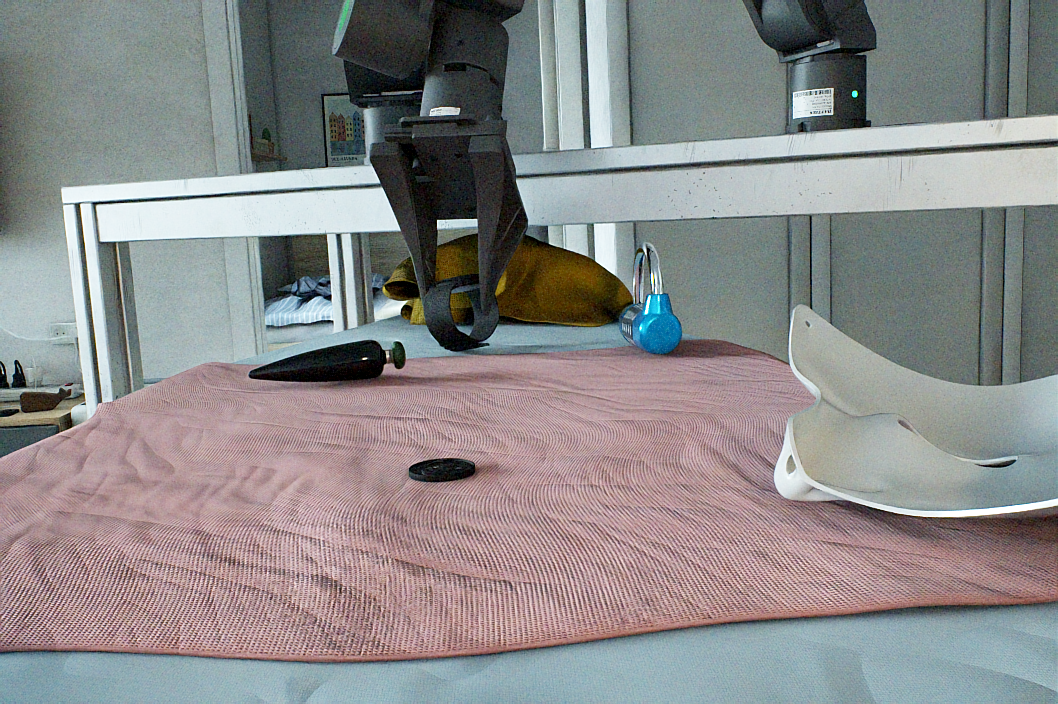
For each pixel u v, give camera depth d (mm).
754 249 2512
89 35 2940
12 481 388
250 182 838
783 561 265
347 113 6640
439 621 236
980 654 209
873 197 625
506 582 260
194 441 445
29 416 2680
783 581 251
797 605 235
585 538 292
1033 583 240
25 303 3048
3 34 2932
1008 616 227
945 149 622
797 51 857
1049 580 241
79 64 2951
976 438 357
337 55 681
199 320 3073
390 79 976
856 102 809
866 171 624
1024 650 210
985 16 2451
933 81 2465
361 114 6643
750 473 352
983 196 597
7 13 2924
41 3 2923
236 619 242
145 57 2955
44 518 337
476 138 626
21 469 406
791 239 2502
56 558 296
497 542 291
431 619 237
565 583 256
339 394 547
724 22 2429
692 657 214
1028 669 202
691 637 224
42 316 3055
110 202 947
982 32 2452
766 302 2532
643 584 250
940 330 2557
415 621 236
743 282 2523
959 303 2549
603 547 283
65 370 3082
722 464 365
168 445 440
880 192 623
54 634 239
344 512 318
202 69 2965
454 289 675
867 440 320
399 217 665
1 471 404
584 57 2996
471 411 484
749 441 397
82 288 946
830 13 778
